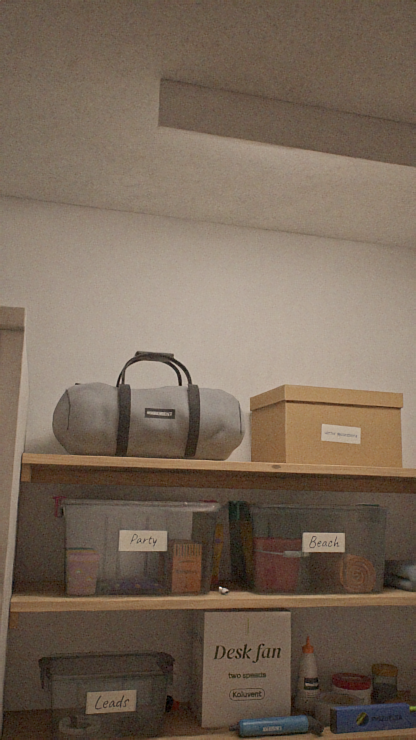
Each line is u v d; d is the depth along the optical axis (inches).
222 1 43.81
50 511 68.89
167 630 69.73
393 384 81.73
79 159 65.14
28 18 45.86
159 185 70.19
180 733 59.61
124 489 71.21
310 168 65.73
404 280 84.81
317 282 81.58
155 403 62.26
